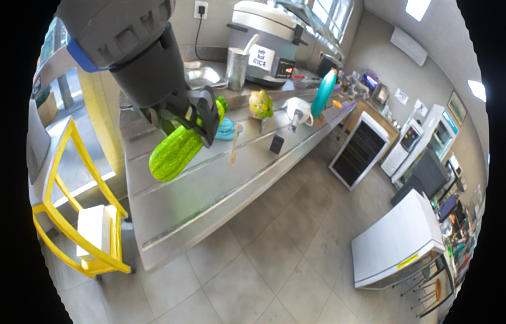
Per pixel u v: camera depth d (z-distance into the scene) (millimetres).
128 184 241
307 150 541
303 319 695
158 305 528
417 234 505
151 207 236
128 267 527
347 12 1781
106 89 459
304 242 1125
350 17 1902
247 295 757
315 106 699
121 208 673
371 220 1489
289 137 560
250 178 366
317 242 1150
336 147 2489
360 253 1008
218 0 655
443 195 1269
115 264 408
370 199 1774
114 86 492
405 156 2090
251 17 503
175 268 726
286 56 625
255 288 801
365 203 1682
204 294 687
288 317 698
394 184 2293
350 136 1591
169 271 697
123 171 770
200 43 754
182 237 225
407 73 1909
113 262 397
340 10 1607
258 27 518
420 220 518
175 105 143
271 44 560
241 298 735
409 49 1603
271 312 709
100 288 357
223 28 796
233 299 718
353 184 1685
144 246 183
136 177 260
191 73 518
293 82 993
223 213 285
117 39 51
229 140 440
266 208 1263
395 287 845
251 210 1208
